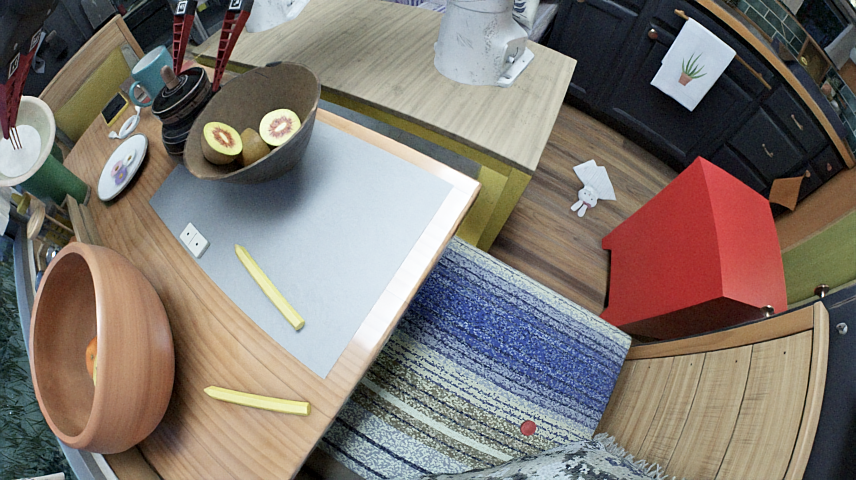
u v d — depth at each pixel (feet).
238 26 0.836
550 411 1.358
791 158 1.955
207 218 0.982
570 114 4.536
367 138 1.130
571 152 4.177
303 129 0.789
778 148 2.084
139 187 1.058
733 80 2.138
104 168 1.061
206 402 0.712
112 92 1.819
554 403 1.378
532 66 1.703
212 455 0.634
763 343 0.593
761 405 0.454
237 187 1.038
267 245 0.941
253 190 1.031
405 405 1.388
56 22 0.916
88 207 1.017
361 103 1.600
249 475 0.623
